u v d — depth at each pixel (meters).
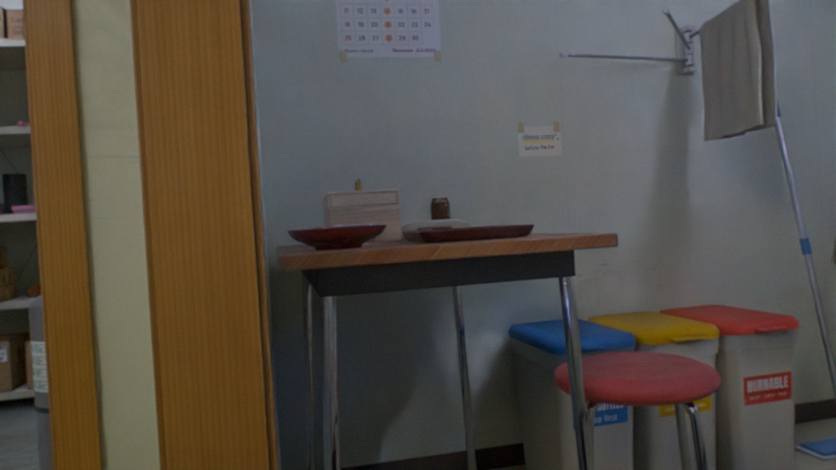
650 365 1.196
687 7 2.064
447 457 1.881
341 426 1.824
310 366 1.702
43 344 1.598
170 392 0.677
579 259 1.981
